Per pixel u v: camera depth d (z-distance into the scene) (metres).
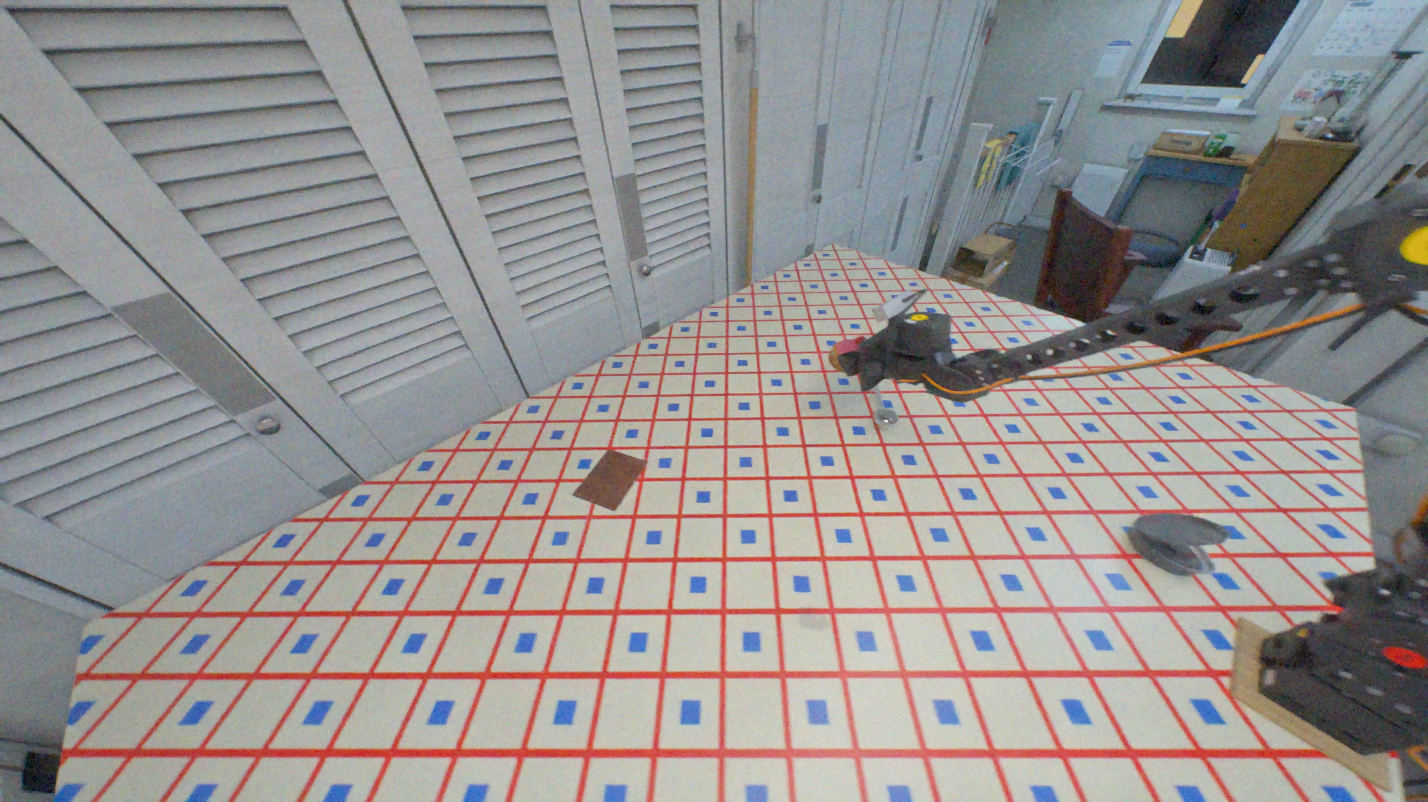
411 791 0.463
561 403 0.933
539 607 0.606
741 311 1.209
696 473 0.779
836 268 1.401
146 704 0.529
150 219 0.598
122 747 0.498
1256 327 2.260
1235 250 2.345
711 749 0.483
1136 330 0.489
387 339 0.869
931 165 2.312
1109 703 0.507
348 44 0.653
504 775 0.471
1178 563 0.629
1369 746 0.452
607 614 0.597
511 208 0.925
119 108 0.546
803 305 1.226
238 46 0.594
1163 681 0.522
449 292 0.911
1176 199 3.290
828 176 1.689
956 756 0.474
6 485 0.623
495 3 0.752
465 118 0.805
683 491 0.750
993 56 3.636
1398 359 1.266
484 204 0.890
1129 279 3.213
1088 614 0.582
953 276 2.818
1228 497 0.714
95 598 0.735
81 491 0.672
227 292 0.681
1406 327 1.288
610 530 0.696
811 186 1.640
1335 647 0.430
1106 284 1.602
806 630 0.575
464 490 0.763
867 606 0.596
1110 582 0.613
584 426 0.878
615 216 1.107
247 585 0.641
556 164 0.959
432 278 0.877
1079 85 3.360
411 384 0.941
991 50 3.626
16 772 0.719
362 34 0.661
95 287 0.591
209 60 0.579
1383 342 1.331
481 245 0.913
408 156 0.762
